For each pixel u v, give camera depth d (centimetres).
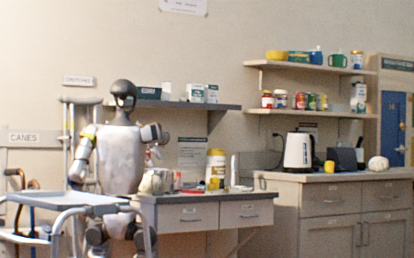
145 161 371.0
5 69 348.5
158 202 343.8
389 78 509.9
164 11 406.3
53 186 365.2
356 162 446.5
